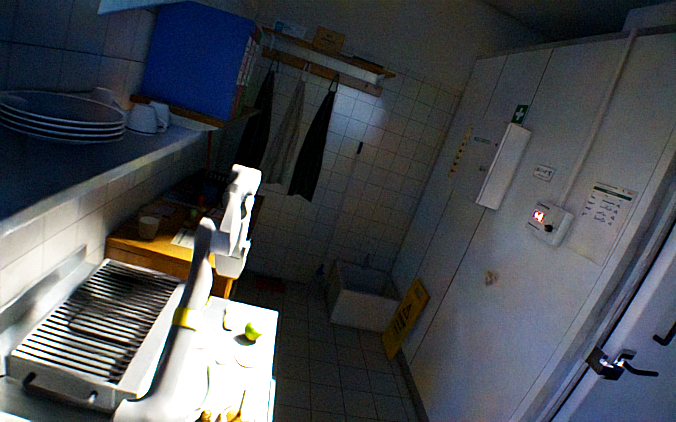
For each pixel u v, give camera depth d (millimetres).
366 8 2453
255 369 830
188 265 1150
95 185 419
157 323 742
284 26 2275
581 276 1253
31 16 506
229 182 837
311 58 2523
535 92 1825
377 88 2621
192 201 1582
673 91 1047
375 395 2088
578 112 1483
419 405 2041
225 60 1022
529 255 1559
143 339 749
